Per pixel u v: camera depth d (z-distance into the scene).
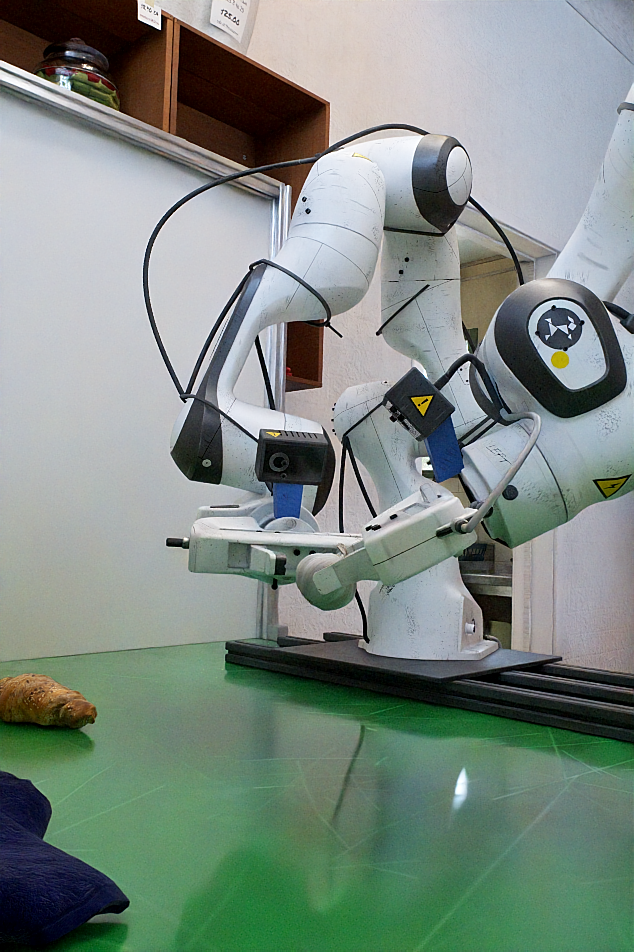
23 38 1.634
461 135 2.707
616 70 3.530
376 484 1.203
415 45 2.545
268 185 1.610
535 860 0.536
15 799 0.509
